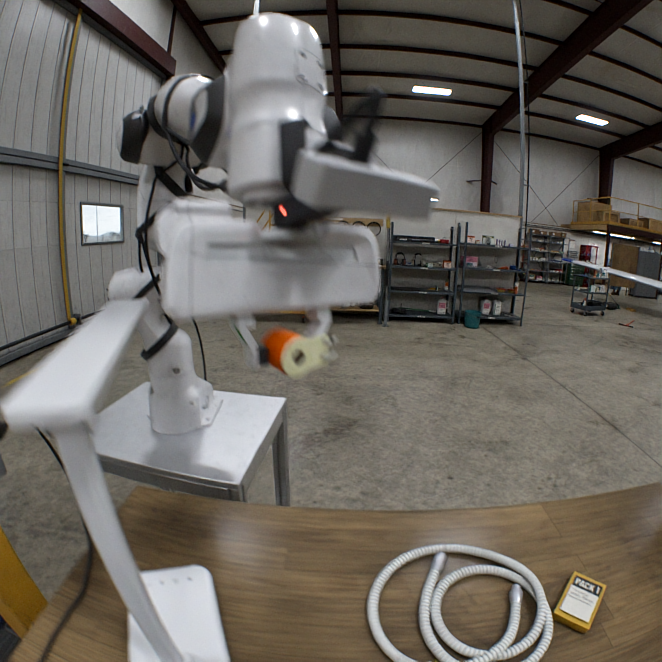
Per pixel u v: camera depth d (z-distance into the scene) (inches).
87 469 6.74
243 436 30.86
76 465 6.60
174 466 25.61
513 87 369.65
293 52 9.43
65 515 54.96
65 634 9.87
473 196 537.91
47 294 155.91
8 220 123.55
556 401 113.44
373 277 13.31
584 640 10.29
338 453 86.76
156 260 274.41
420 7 246.81
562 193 526.16
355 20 275.26
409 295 241.68
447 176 532.88
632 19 177.98
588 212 486.57
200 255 9.59
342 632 12.72
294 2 247.78
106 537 7.21
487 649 11.19
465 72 353.27
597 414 101.84
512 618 12.16
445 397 119.31
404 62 348.13
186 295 9.46
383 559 17.12
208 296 9.84
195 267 9.54
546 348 176.28
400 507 67.33
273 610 13.75
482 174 522.27
